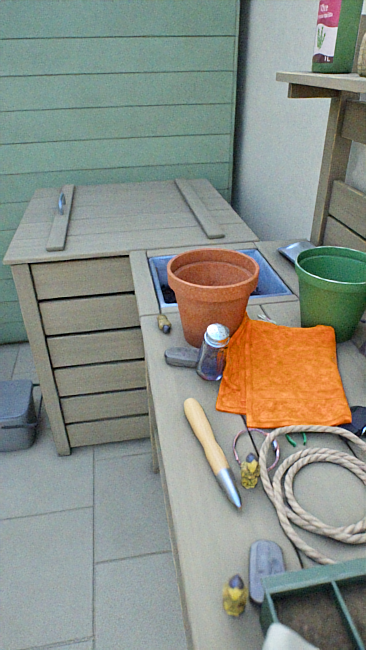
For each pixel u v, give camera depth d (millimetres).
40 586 1235
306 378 682
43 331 1346
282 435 603
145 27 1627
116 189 1780
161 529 1384
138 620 1157
